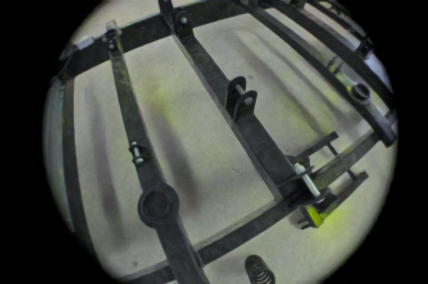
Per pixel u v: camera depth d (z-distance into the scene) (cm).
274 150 58.5
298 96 140.9
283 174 54.6
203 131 127.8
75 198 64.9
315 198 38.4
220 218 100.2
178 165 116.2
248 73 154.3
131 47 115.4
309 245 90.6
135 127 58.2
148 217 42.1
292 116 131.8
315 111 133.5
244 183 109.4
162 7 98.5
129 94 65.4
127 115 60.7
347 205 99.6
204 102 140.4
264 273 78.5
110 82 156.1
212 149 120.9
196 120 132.5
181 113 135.9
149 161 52.1
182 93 145.5
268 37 180.5
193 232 96.8
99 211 102.1
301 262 86.5
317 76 151.7
